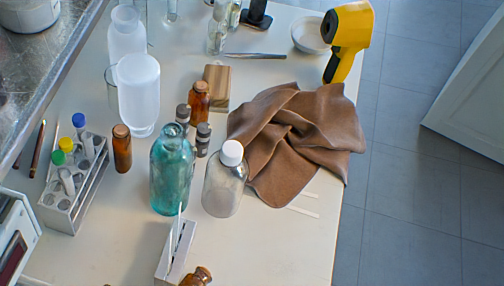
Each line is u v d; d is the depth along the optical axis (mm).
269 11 951
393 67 2132
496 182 1806
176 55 886
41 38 347
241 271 654
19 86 321
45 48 342
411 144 1902
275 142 743
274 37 911
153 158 604
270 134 751
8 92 318
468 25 2272
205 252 669
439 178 1816
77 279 647
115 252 669
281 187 725
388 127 1949
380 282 1594
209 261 662
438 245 1667
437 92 2050
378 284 1590
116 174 741
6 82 323
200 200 715
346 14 712
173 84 846
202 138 715
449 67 2129
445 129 1898
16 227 371
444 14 2317
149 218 698
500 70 1637
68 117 804
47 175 735
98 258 664
